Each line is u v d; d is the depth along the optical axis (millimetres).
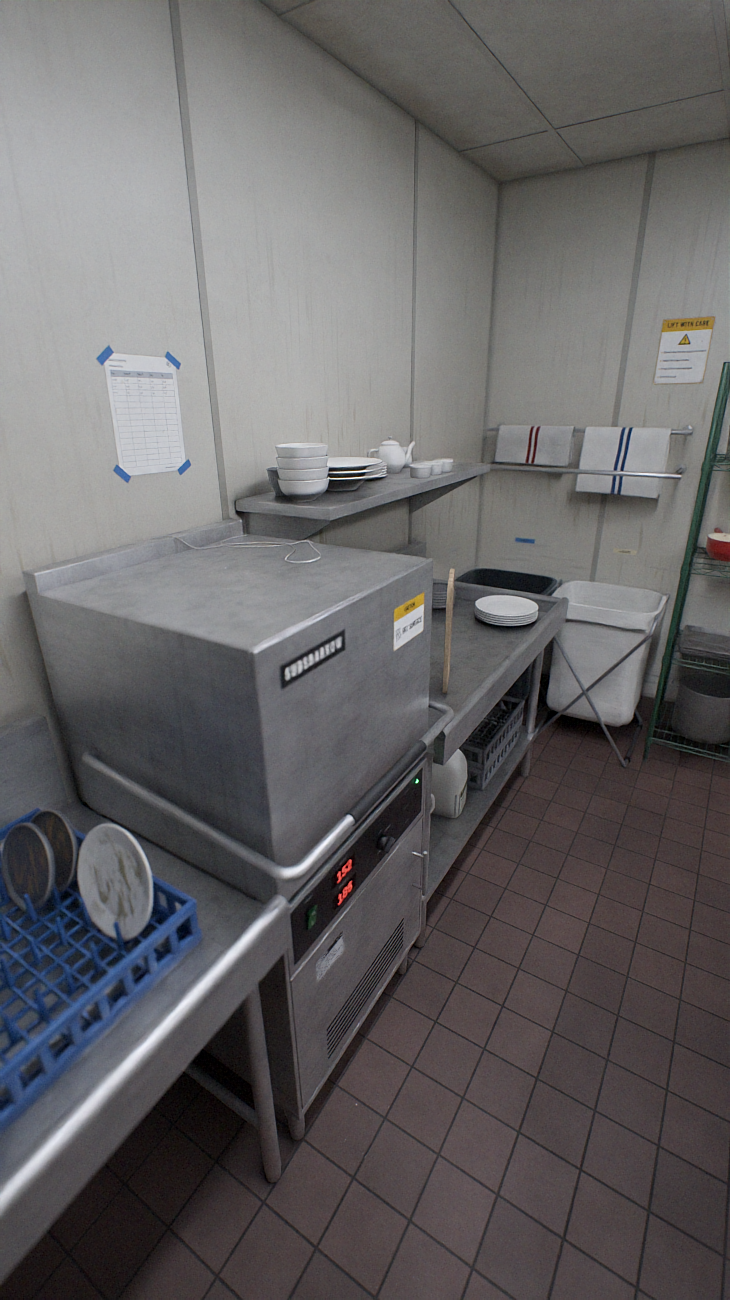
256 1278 1288
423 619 1442
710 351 2692
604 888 2293
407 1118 1574
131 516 1517
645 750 3041
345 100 1871
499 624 2484
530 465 3302
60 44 1155
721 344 2662
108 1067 816
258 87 1577
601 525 3206
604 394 2984
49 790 1415
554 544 3381
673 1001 1860
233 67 1499
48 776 1406
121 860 1074
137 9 1266
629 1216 1372
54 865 1105
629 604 3170
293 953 1227
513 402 3234
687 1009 1835
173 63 1361
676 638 3172
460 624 2550
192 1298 1259
